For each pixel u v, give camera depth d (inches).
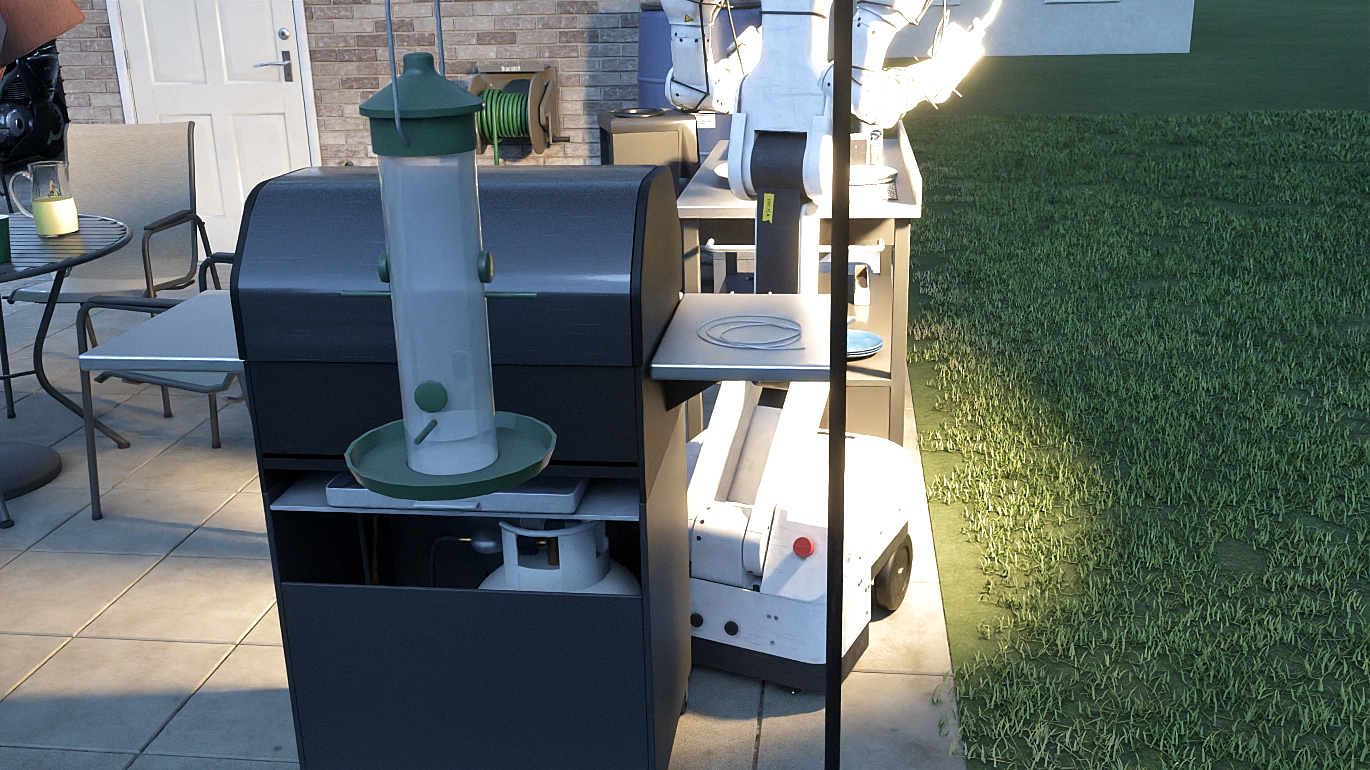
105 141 183.36
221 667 108.88
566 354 73.17
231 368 78.19
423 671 81.51
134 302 129.04
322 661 82.24
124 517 139.61
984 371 179.48
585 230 73.01
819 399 106.66
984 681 102.72
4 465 148.64
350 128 249.29
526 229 73.47
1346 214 277.85
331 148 251.14
